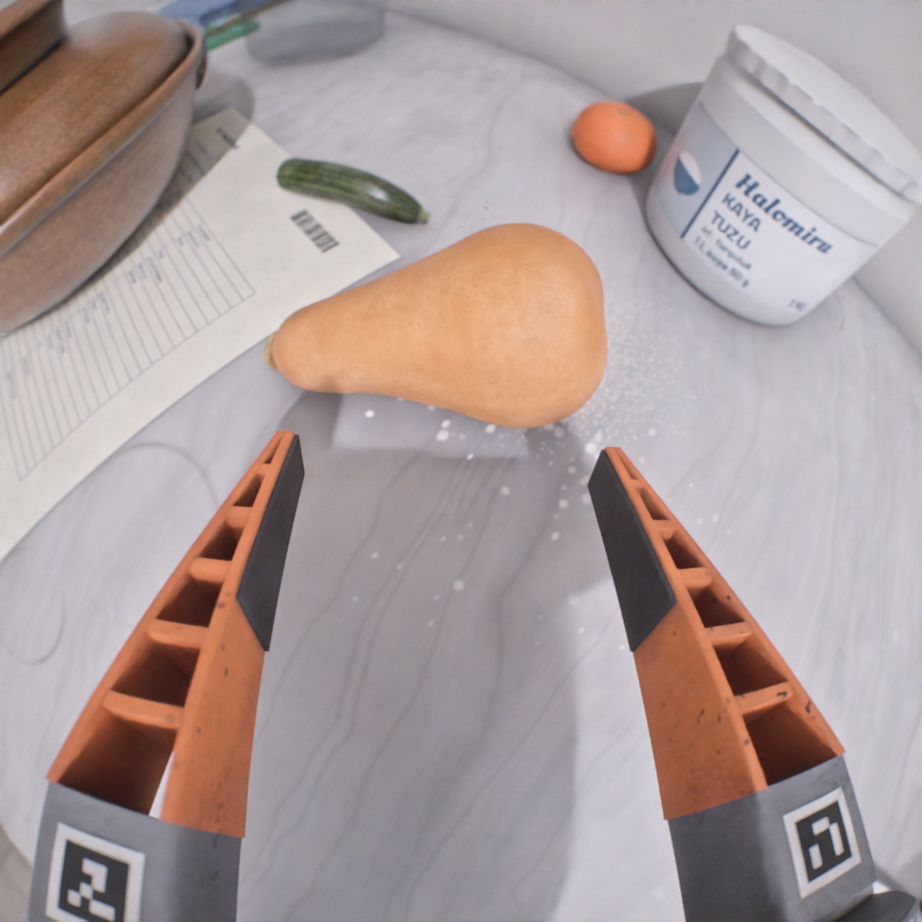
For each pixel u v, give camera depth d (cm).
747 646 6.3
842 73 14.3
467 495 16.4
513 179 22.1
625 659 15.0
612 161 21.5
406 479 16.4
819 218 13.2
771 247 15.8
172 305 17.7
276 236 19.3
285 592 14.7
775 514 17.4
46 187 9.9
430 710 13.9
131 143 12.5
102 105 10.4
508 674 14.6
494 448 17.0
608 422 17.9
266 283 18.4
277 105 23.4
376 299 13.4
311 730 13.3
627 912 11.5
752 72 11.1
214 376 16.9
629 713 14.4
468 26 28.9
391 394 15.2
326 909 10.9
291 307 18.1
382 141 22.4
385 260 19.3
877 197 11.0
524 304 11.5
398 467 16.5
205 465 15.7
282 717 13.3
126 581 14.0
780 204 13.9
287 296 18.3
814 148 11.1
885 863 11.5
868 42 11.4
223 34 27.8
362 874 11.6
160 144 14.6
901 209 11.2
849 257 14.3
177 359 16.9
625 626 8.3
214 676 5.0
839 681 15.1
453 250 12.8
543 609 15.4
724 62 12.7
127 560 14.3
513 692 14.4
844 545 17.3
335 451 16.4
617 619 15.5
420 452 16.7
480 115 24.2
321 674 14.0
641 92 25.7
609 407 18.1
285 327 14.7
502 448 17.1
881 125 11.0
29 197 10.0
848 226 12.8
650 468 17.4
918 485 19.1
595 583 15.8
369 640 14.5
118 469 15.3
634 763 13.8
